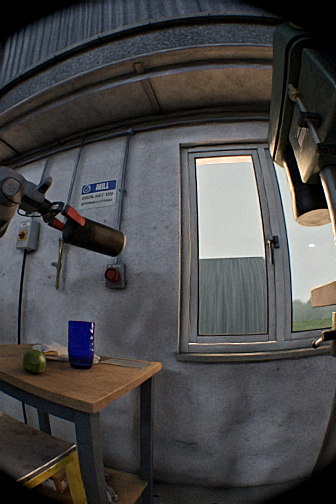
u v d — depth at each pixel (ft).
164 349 3.387
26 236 4.258
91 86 3.539
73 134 4.962
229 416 2.879
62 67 3.329
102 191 4.329
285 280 3.348
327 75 0.857
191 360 3.175
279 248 3.446
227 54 2.799
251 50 2.577
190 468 2.734
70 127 4.705
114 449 3.109
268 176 3.757
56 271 4.189
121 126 4.681
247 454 2.595
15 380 1.347
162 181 4.064
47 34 3.212
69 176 4.692
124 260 3.884
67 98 3.690
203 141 4.102
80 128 4.780
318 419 2.447
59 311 3.980
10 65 3.632
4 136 4.561
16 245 4.289
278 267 3.386
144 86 3.612
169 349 3.369
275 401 2.762
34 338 3.996
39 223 4.544
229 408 2.916
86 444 1.176
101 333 3.687
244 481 2.413
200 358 3.151
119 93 3.838
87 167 4.614
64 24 3.074
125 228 4.020
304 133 1.547
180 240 3.820
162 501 2.150
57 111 4.130
